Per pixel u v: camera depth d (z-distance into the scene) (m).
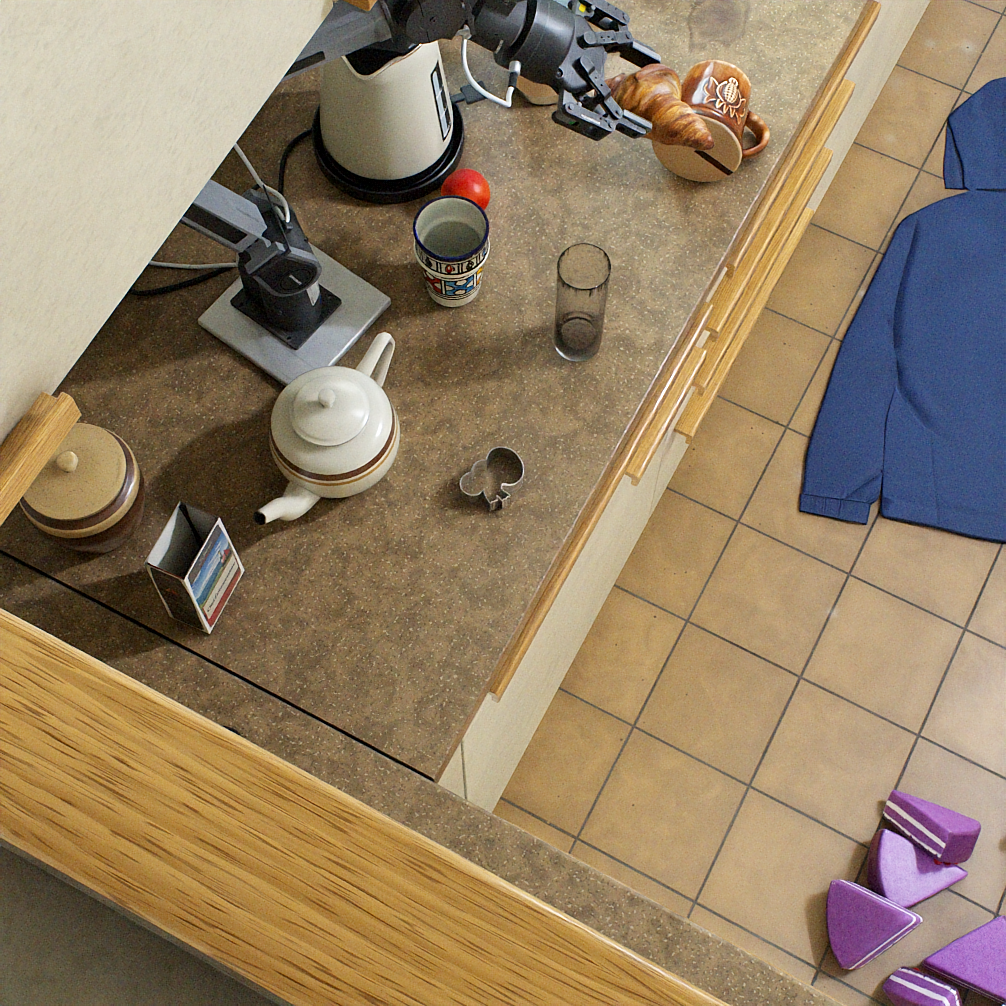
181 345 1.783
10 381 1.052
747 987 1.501
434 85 1.755
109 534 1.616
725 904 2.397
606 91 1.530
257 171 1.879
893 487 2.665
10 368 1.045
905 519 2.642
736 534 2.643
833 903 2.350
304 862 0.305
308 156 1.888
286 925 0.300
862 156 2.952
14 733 0.316
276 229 1.651
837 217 2.898
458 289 1.761
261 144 1.895
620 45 1.572
